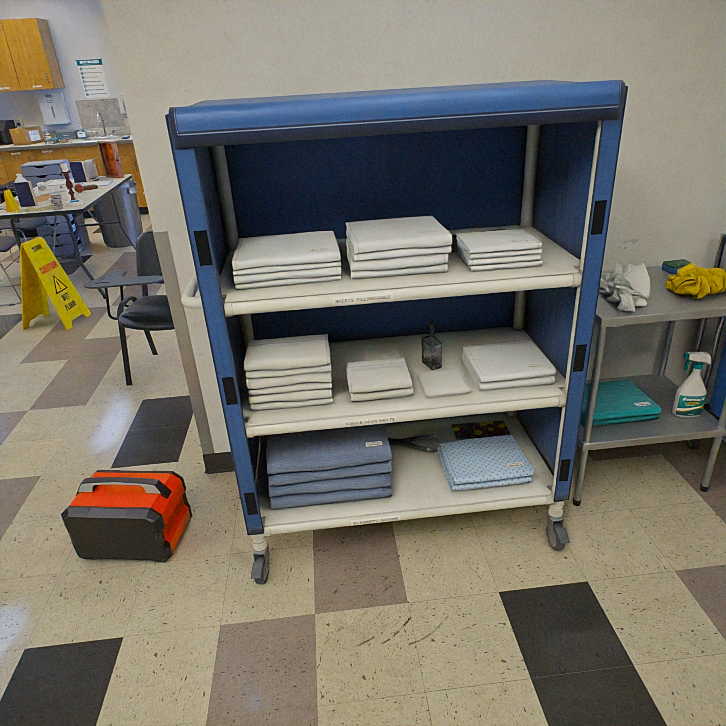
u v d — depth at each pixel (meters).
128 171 7.023
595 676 1.640
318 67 1.876
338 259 1.602
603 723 1.525
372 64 1.888
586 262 1.583
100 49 6.924
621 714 1.543
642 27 1.918
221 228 1.937
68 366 3.573
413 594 1.922
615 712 1.548
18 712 1.632
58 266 4.119
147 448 2.749
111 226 5.846
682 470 2.409
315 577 2.007
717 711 1.537
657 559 2.000
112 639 1.828
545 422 2.122
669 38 1.941
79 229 5.874
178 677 1.702
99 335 3.975
